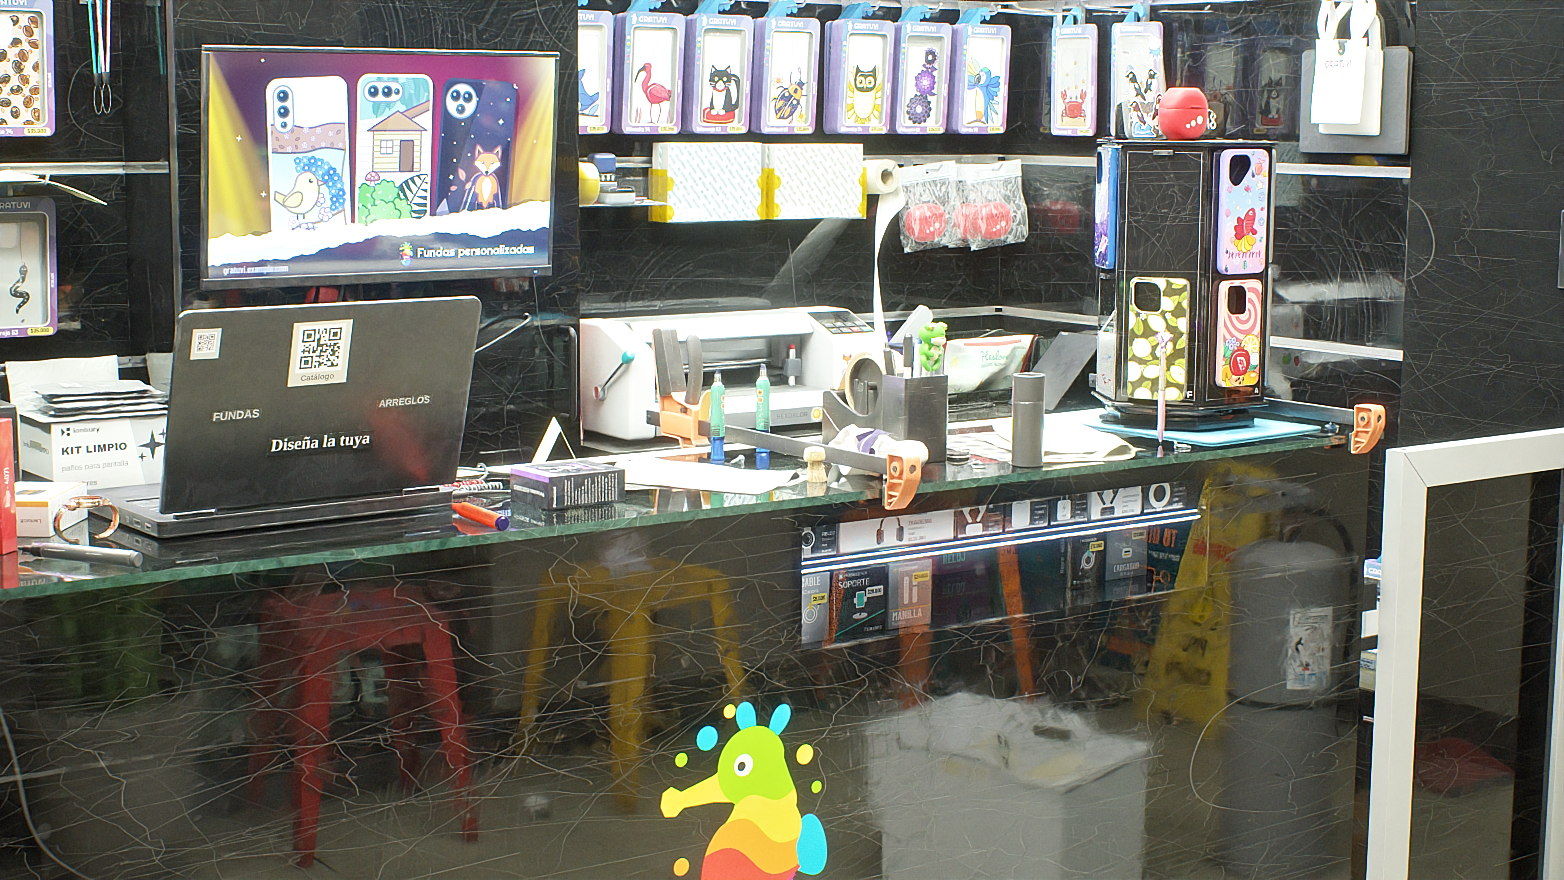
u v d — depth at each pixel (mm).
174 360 2139
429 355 2307
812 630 2557
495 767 2304
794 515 2486
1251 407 3128
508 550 2283
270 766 2160
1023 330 4371
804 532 2533
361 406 2284
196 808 2121
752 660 2477
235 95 3165
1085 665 2771
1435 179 3557
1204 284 2932
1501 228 3464
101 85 3357
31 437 3238
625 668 2382
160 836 2104
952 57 4237
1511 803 3302
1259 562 2931
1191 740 2897
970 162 4337
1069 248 4248
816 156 4062
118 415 3223
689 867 2461
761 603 2475
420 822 2262
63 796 2045
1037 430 2691
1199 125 2979
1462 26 3493
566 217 3602
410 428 2330
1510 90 3431
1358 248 3693
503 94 3407
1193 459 2820
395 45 3396
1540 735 3324
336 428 2277
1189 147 2916
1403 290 3626
